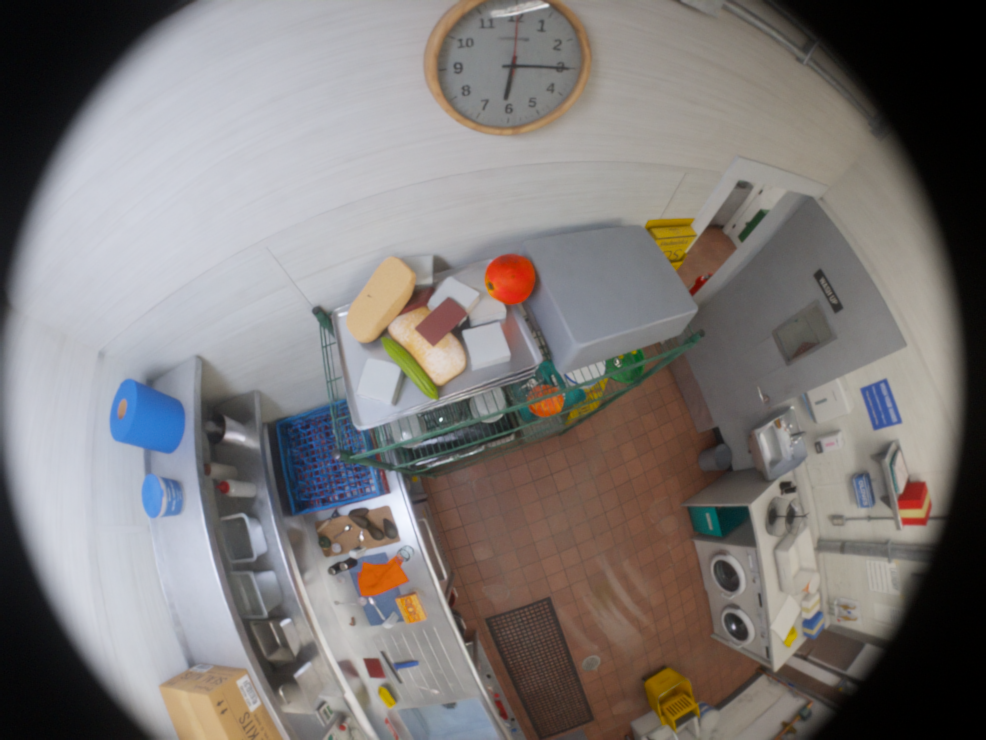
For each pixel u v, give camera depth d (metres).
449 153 0.520
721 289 1.826
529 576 2.139
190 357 0.722
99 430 0.414
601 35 0.291
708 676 1.621
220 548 0.783
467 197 0.651
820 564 1.125
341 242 0.644
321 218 0.554
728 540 1.733
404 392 0.712
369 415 0.693
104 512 0.359
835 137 0.443
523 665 1.853
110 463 0.428
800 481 1.402
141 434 0.472
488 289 0.706
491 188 0.644
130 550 0.396
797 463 1.413
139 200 0.267
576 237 0.777
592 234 0.784
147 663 0.267
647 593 2.042
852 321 0.810
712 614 1.864
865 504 0.831
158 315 0.514
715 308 1.914
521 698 1.713
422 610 1.253
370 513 1.466
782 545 1.253
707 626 1.852
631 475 2.399
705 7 0.182
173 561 0.500
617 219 0.864
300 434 1.480
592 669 1.805
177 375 0.688
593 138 0.547
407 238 0.716
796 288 1.141
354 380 0.720
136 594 0.349
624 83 0.398
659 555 2.156
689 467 2.407
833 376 1.004
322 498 1.416
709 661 1.692
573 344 0.675
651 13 0.234
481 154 0.543
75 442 0.325
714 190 0.769
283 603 0.787
